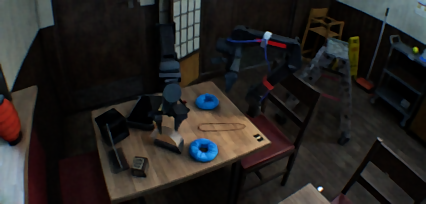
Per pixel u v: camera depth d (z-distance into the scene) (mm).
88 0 1643
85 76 1960
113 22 1871
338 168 1775
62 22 1598
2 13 710
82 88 1996
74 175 1041
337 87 2846
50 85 1708
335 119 2313
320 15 3016
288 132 2122
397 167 835
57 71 1769
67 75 1847
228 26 2533
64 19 1597
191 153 923
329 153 1918
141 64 2232
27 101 756
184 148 967
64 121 1945
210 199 1511
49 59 1671
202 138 983
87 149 1724
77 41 1762
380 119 2347
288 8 2919
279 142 1390
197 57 2423
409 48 2211
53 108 1662
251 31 963
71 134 1826
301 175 1719
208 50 2563
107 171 815
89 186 1009
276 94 2612
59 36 1639
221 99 1267
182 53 2189
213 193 1555
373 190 943
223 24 2488
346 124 1940
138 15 1966
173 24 971
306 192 815
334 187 1615
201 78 2699
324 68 1812
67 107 1985
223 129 1081
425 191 690
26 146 577
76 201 916
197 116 1140
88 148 1734
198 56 2433
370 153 957
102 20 1805
